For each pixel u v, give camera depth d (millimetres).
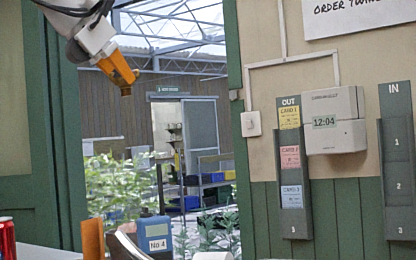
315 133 2070
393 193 1990
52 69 3113
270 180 2322
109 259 5988
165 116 18015
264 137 2332
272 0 2287
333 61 2127
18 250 1559
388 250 2041
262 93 2330
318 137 2064
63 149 3134
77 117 3199
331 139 2034
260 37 2326
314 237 2216
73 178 3151
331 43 2145
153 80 13994
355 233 2115
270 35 2298
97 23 1036
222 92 15961
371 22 2034
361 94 2059
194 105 15053
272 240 2326
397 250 2021
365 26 2047
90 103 12508
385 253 2048
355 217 2113
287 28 2252
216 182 12530
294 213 2210
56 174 3097
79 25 1082
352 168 2113
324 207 2186
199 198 12112
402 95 1982
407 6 1954
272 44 2295
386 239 1996
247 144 2381
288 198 2230
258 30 2330
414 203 1933
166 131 18012
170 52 13763
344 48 2115
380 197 2054
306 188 2196
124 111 13231
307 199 2196
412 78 1970
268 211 2333
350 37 2100
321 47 2170
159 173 1114
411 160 1935
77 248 3137
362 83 2079
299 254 2255
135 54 13424
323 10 2142
